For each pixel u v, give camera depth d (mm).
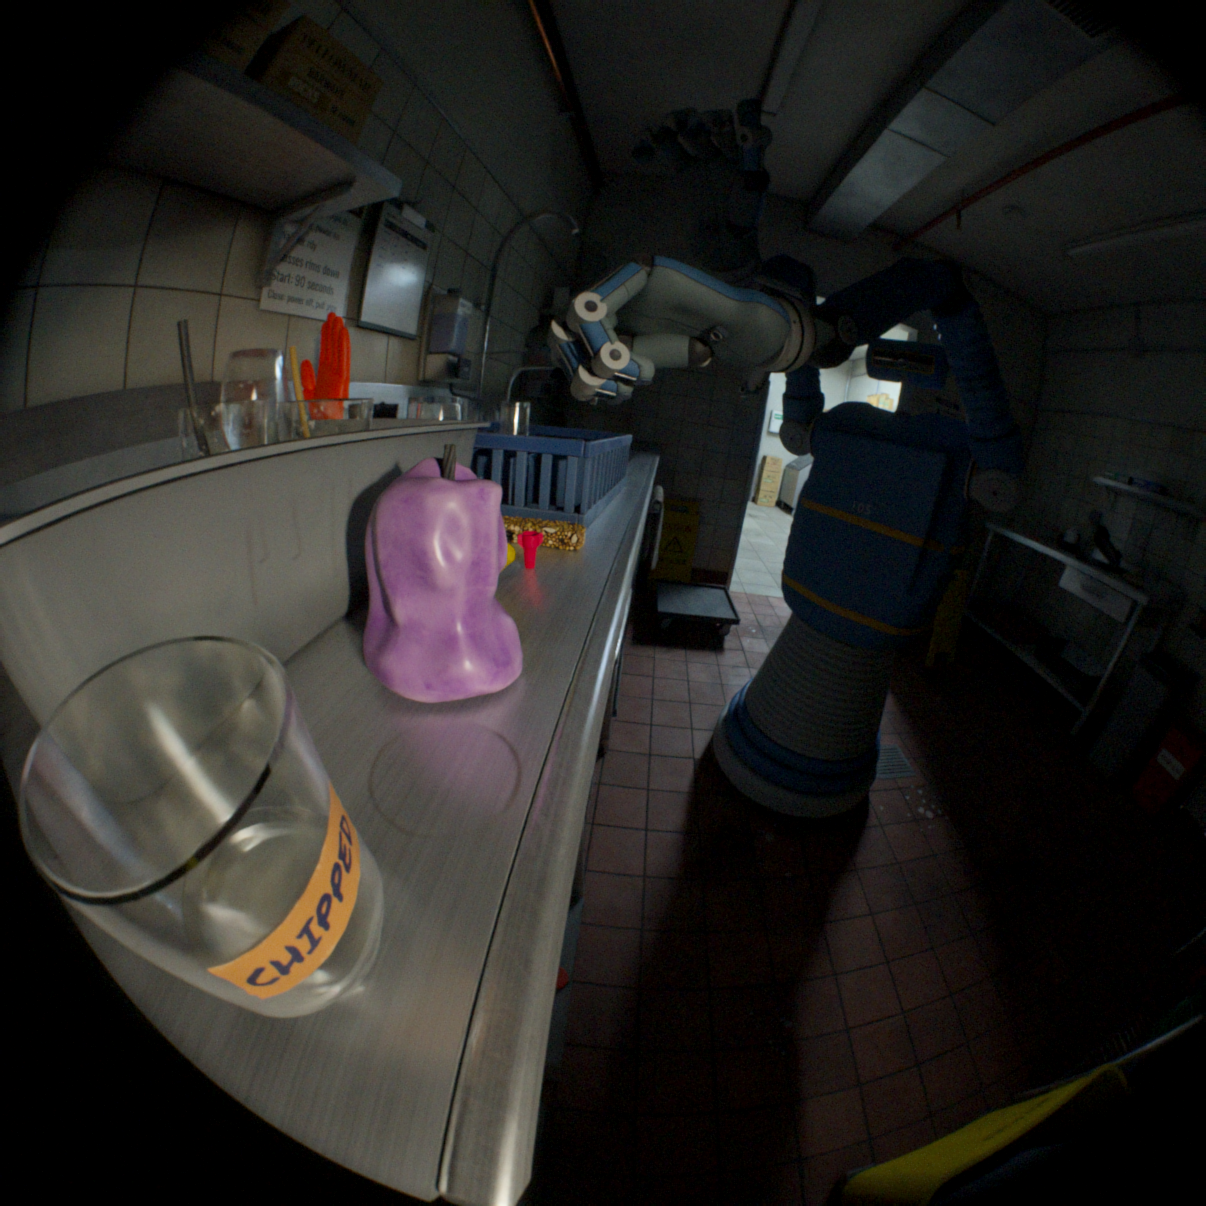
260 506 131
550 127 970
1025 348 1993
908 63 487
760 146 271
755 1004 507
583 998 497
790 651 1073
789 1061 364
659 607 2009
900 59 483
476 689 179
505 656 199
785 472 6198
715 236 419
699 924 706
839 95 792
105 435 135
